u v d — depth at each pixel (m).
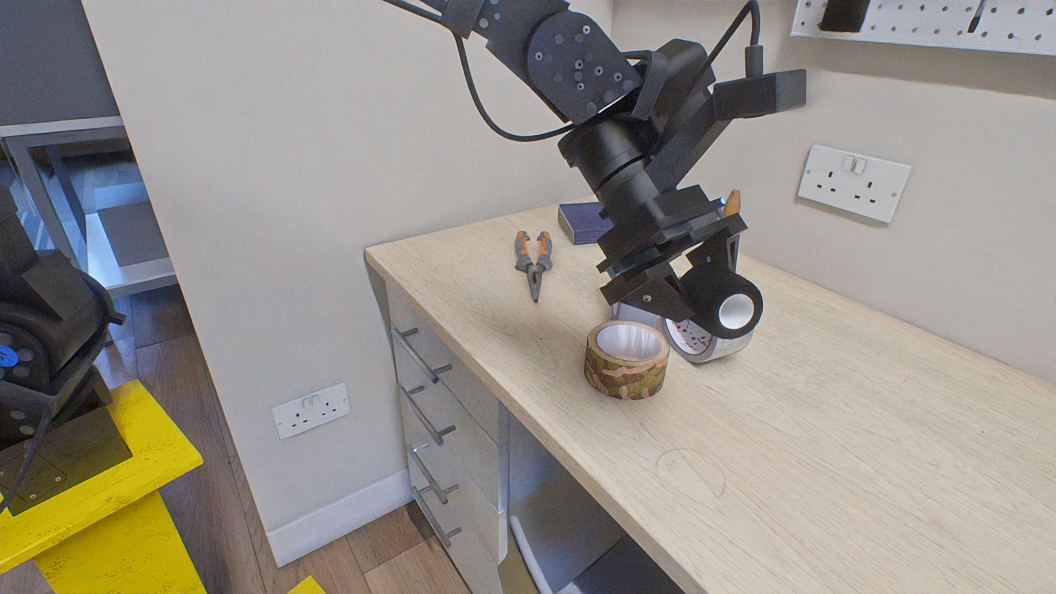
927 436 0.592
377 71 0.891
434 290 0.856
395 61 0.901
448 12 0.347
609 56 0.368
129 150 3.876
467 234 1.056
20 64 1.497
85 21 1.540
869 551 0.467
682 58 0.383
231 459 1.488
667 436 0.583
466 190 1.092
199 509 1.344
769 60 0.870
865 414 0.621
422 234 1.075
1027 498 0.520
